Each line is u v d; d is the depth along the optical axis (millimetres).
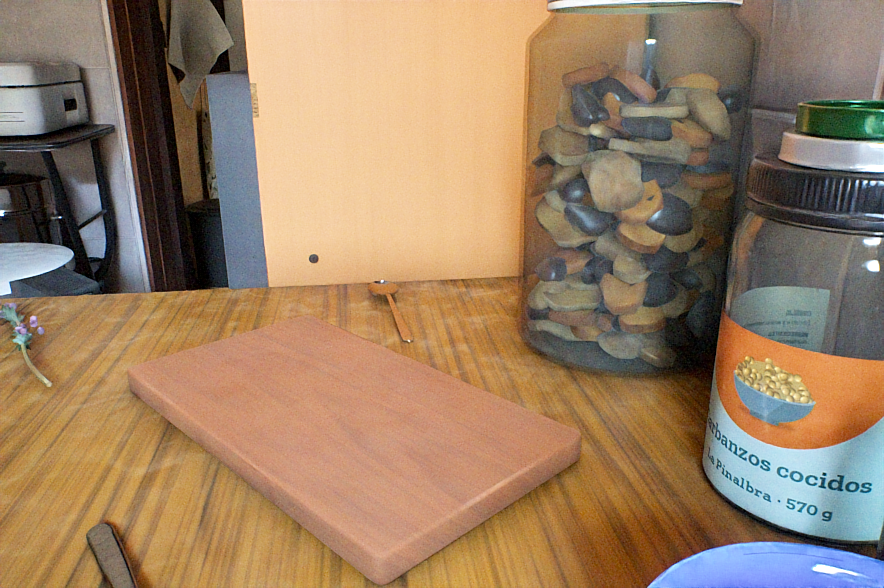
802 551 185
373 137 655
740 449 334
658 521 342
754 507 333
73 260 1403
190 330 579
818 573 183
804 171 288
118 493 366
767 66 480
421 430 392
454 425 397
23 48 1870
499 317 602
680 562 180
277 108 637
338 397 430
